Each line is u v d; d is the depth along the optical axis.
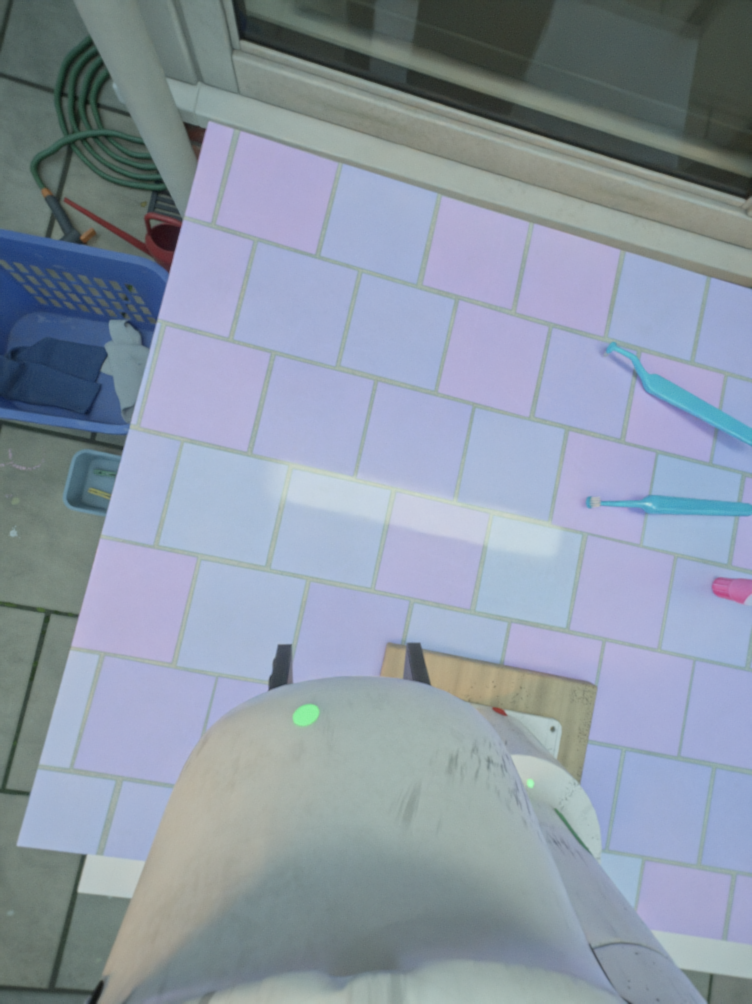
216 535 0.345
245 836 0.063
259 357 0.354
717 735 0.388
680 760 0.383
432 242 0.375
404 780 0.070
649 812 0.378
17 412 0.865
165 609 0.338
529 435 0.379
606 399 0.389
